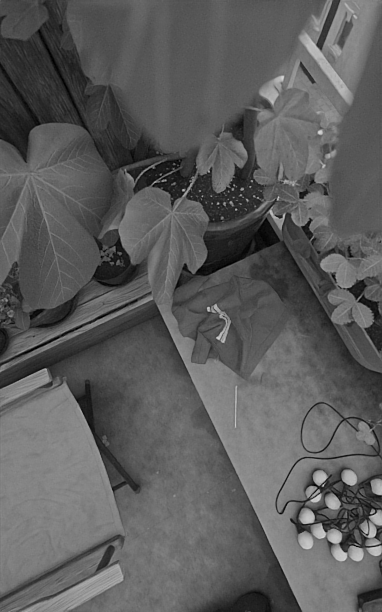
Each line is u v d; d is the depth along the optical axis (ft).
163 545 4.288
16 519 3.243
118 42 0.240
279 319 2.398
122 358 4.889
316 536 2.004
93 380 4.817
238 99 0.298
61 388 3.391
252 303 2.411
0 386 4.516
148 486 4.462
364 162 0.388
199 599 4.138
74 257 1.977
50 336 3.898
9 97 2.216
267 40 0.266
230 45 0.267
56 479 3.346
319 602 1.990
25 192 1.567
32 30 1.165
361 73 0.296
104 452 3.957
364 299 2.064
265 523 2.097
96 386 4.795
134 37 0.243
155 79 0.276
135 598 4.150
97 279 3.519
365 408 2.259
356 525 1.906
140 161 2.057
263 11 0.252
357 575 2.022
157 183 2.260
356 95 0.311
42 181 1.622
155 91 0.283
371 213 0.471
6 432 3.367
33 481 3.349
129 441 4.606
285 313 2.396
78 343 4.321
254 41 0.266
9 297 2.859
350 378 2.310
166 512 4.381
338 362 2.338
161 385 4.787
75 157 1.719
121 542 2.959
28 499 3.296
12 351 3.860
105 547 2.929
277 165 1.423
